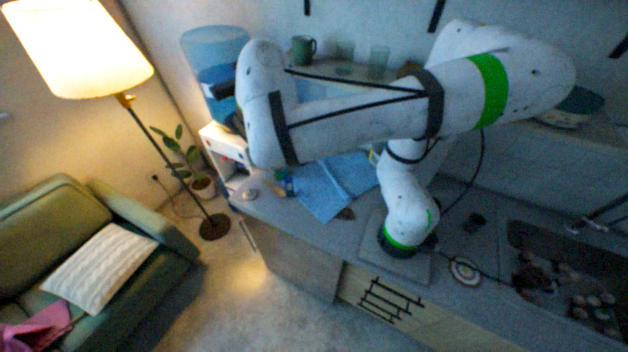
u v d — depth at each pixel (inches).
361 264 30.18
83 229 47.99
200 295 58.54
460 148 36.37
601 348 24.06
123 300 43.34
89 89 30.24
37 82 43.48
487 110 12.85
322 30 34.10
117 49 30.91
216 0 38.89
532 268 33.78
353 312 56.34
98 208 50.42
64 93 30.20
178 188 81.53
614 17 21.06
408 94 12.98
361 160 43.62
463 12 25.57
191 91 61.00
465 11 25.43
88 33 28.13
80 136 51.98
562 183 32.83
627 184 29.24
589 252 33.12
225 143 41.36
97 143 55.32
